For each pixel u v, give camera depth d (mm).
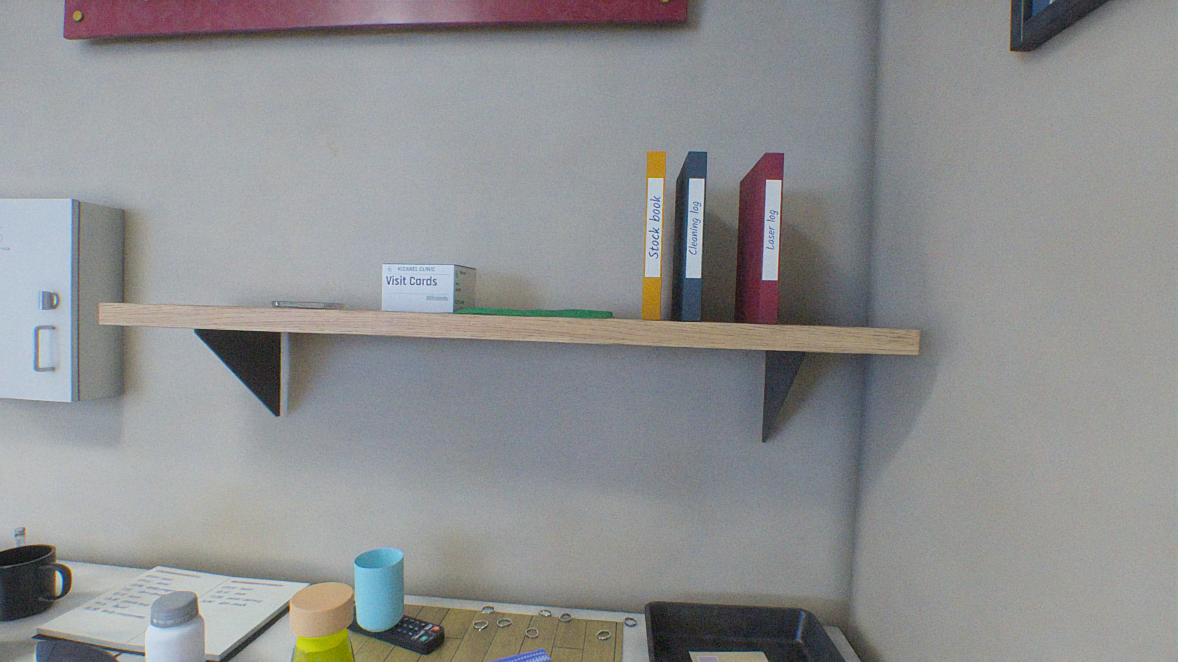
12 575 801
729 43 889
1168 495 365
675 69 898
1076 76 459
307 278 963
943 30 673
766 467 907
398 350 953
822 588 905
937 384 667
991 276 570
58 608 848
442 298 784
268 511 984
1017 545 513
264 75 958
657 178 702
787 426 902
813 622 817
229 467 988
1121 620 396
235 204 970
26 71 999
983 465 571
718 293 904
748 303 757
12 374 911
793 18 880
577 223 920
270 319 703
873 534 825
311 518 977
